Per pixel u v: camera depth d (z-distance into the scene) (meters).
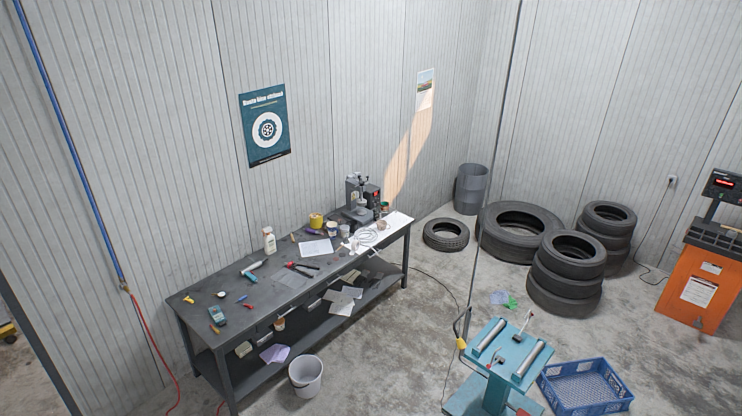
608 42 4.434
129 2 2.401
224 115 3.084
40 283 2.583
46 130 2.329
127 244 2.896
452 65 5.026
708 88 4.022
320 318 3.997
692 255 3.935
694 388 3.605
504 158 5.766
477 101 5.719
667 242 4.773
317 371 3.618
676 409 3.440
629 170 4.760
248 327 3.009
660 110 4.348
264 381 3.424
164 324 3.349
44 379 3.654
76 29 2.267
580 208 5.308
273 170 3.602
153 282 3.145
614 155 4.808
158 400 3.489
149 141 2.758
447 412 3.389
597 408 3.338
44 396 3.516
